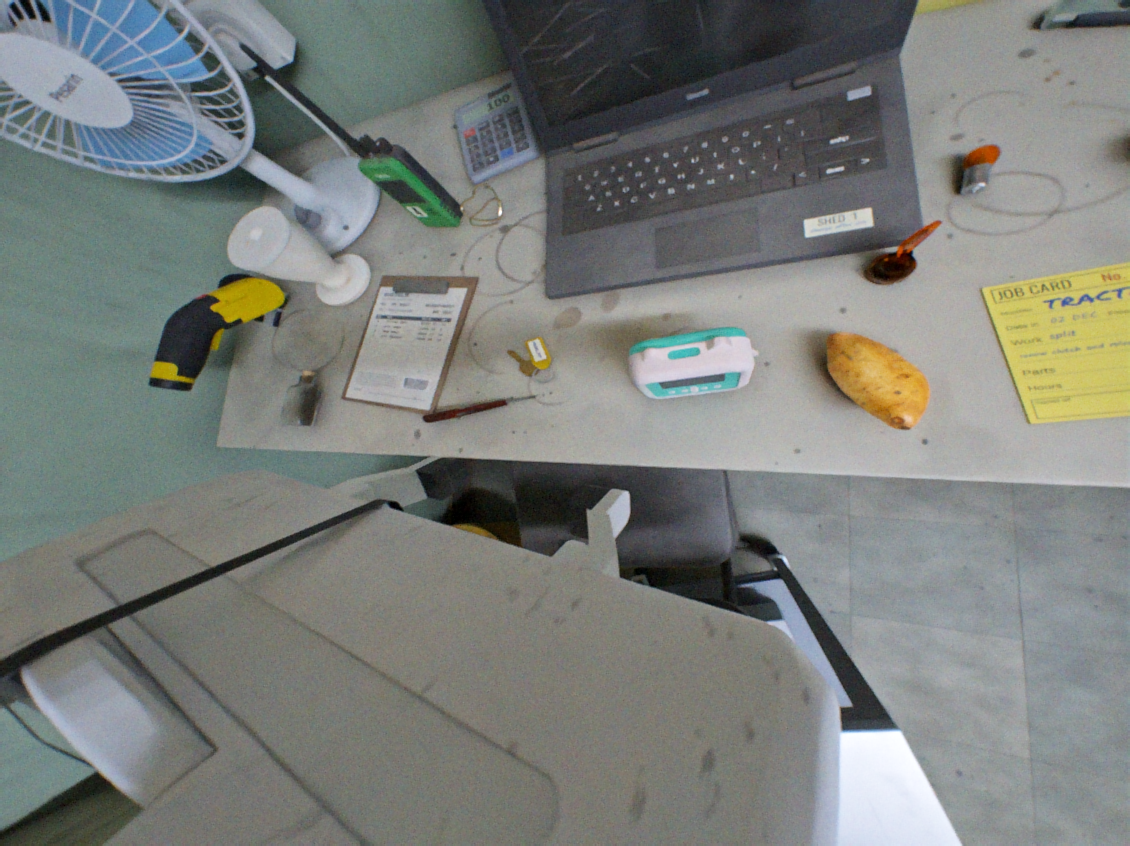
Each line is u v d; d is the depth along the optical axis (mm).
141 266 563
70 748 512
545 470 736
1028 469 288
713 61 355
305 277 507
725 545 612
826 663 732
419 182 440
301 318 598
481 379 467
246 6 445
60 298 495
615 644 65
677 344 296
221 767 50
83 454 516
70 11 307
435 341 494
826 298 351
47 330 486
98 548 105
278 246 447
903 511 900
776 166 363
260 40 469
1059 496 814
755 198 367
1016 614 810
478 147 500
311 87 564
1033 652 794
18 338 466
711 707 54
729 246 368
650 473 668
